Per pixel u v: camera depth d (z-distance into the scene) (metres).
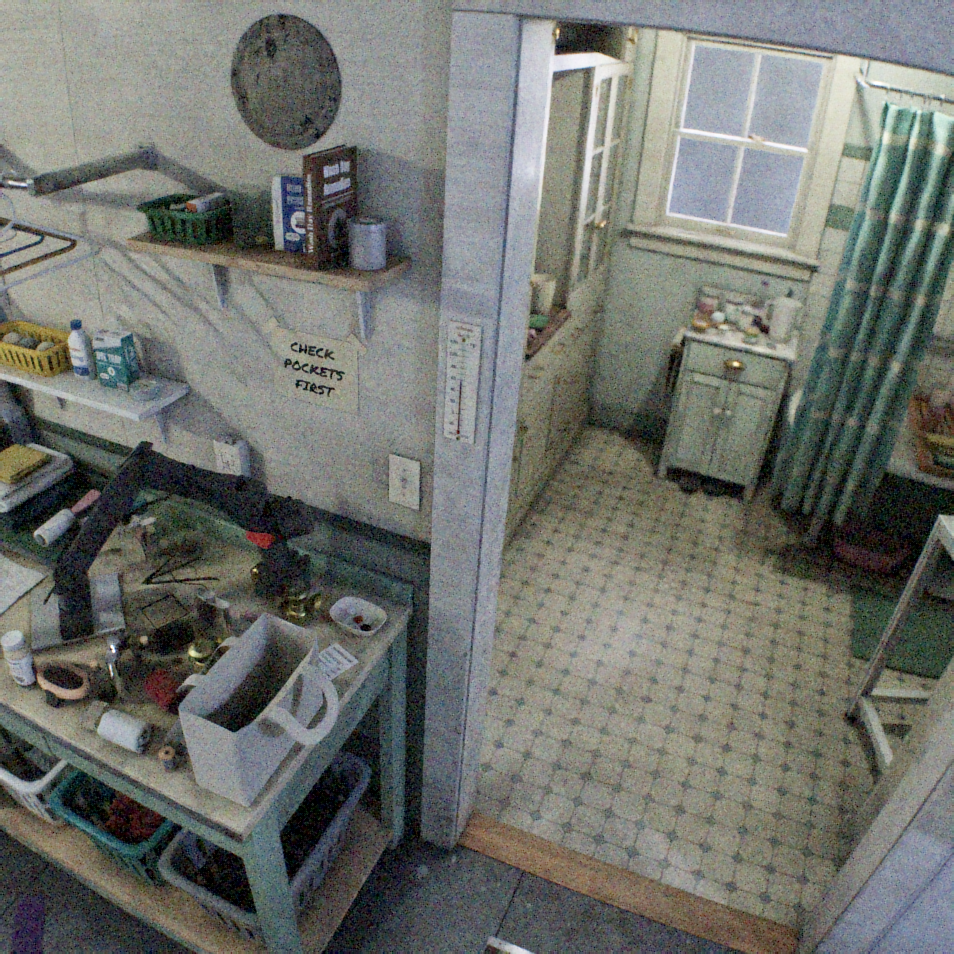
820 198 3.298
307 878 1.810
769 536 3.549
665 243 3.703
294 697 1.372
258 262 1.271
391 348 1.428
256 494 1.476
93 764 1.455
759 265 3.565
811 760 2.476
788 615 3.090
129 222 1.540
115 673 1.426
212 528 1.884
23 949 1.808
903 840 1.469
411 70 1.154
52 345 1.712
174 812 1.396
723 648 2.920
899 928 1.627
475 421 1.403
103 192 1.529
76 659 1.536
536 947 1.938
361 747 2.121
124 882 1.904
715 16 0.931
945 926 1.564
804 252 3.444
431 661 1.783
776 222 3.497
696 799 2.346
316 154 1.176
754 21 0.915
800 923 1.988
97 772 1.467
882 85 2.326
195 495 1.463
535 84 1.164
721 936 1.960
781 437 3.951
